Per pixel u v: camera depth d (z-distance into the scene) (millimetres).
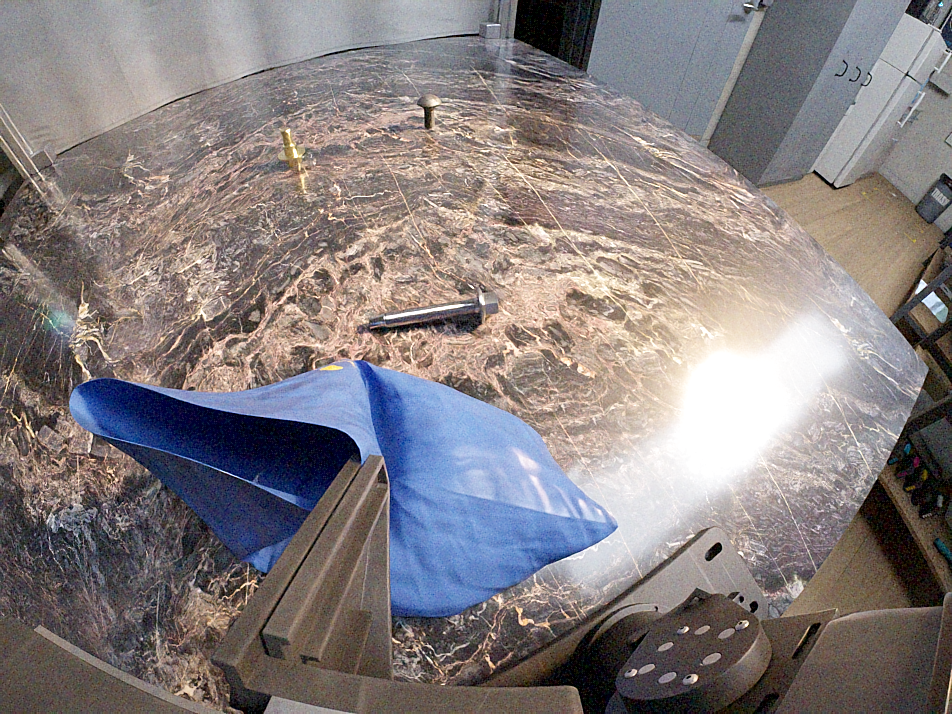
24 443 199
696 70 1382
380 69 597
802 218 1875
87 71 417
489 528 177
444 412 213
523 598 188
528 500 183
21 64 329
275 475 215
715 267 342
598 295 309
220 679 146
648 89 1427
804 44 1238
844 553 849
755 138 1779
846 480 224
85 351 252
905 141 2406
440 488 182
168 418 163
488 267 318
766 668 65
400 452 203
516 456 198
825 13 1056
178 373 249
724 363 280
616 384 265
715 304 314
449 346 275
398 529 174
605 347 281
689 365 277
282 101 519
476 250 328
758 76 1563
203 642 156
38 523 170
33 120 413
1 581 139
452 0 686
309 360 262
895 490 768
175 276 302
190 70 545
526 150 432
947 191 2060
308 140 436
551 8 1374
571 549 176
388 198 365
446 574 169
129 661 139
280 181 383
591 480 227
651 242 352
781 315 315
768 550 199
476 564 172
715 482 226
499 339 280
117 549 175
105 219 354
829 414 257
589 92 575
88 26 362
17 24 279
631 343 285
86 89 438
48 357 245
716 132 2005
